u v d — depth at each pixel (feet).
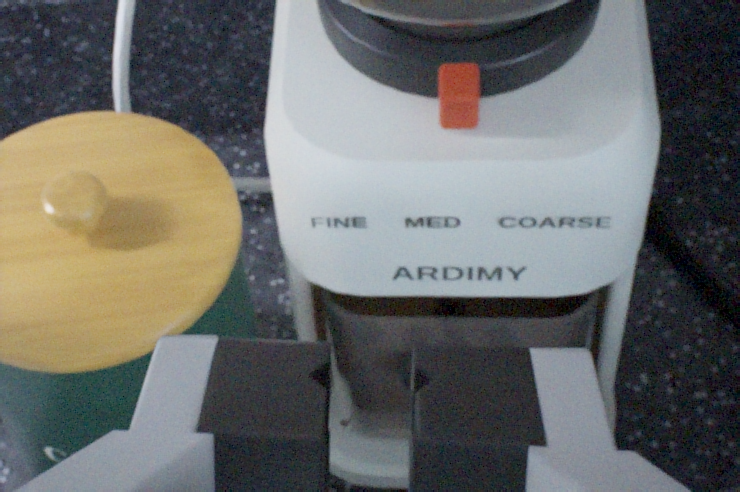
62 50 2.113
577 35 1.428
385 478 1.802
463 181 1.392
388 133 1.417
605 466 0.328
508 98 1.432
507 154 1.386
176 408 0.352
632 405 1.894
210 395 0.358
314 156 1.416
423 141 1.407
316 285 1.741
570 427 0.344
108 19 2.060
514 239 1.440
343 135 1.421
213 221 1.557
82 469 0.325
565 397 0.356
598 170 1.384
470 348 0.381
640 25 1.502
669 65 2.120
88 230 1.557
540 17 1.498
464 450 0.340
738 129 2.170
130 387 1.536
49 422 1.600
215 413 0.350
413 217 1.421
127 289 1.508
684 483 1.819
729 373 1.911
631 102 1.413
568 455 0.333
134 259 1.532
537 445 0.337
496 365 0.372
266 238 2.122
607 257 1.479
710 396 1.892
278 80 1.493
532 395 0.358
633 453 0.334
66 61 2.131
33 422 1.620
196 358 0.375
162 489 0.328
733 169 2.123
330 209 1.426
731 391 1.894
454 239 1.447
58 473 0.324
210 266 1.522
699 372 1.916
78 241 1.555
